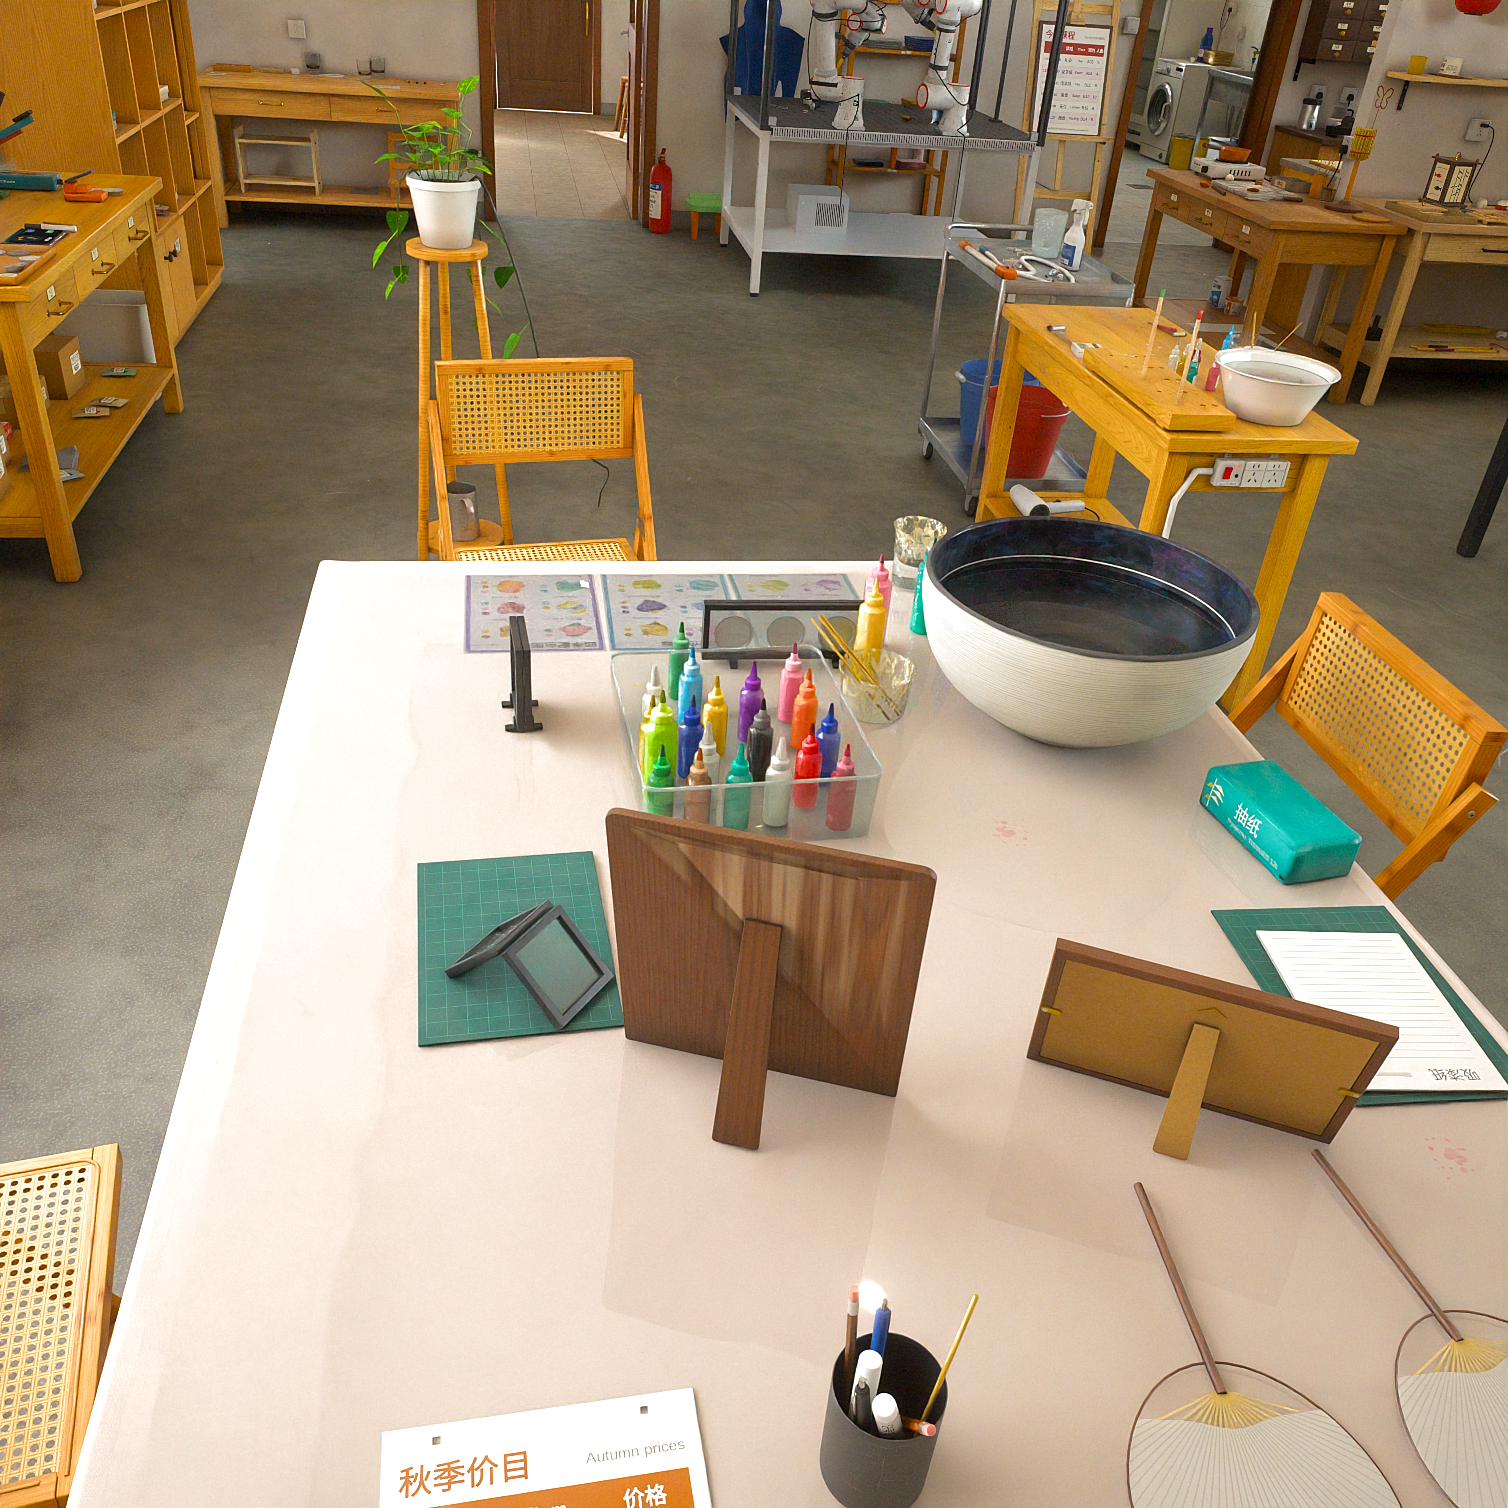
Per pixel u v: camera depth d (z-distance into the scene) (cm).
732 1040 114.9
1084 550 197.7
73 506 366.9
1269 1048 117.1
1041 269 438.9
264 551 390.7
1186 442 301.2
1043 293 411.5
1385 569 441.5
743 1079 116.2
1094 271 442.3
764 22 771.3
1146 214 1004.6
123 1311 100.9
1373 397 604.2
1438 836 173.9
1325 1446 98.5
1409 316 647.8
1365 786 190.5
